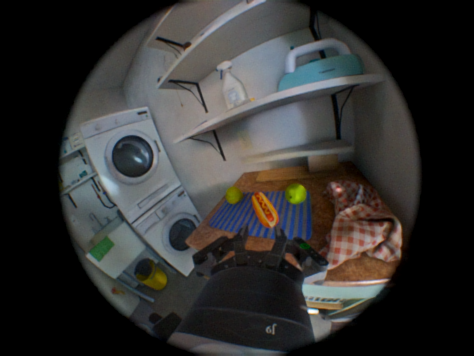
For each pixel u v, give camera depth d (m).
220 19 0.338
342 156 0.461
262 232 0.304
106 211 0.843
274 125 0.548
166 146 1.022
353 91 0.295
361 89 0.240
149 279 0.778
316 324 0.368
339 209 0.231
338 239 0.162
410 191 0.114
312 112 0.440
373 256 0.120
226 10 0.296
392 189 0.181
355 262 0.141
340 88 0.234
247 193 0.517
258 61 0.417
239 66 0.461
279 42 0.336
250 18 0.208
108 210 0.865
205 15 0.299
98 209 0.768
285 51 0.350
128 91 0.917
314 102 0.415
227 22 0.212
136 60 0.655
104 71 0.545
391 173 0.184
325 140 0.470
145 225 0.760
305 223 0.277
